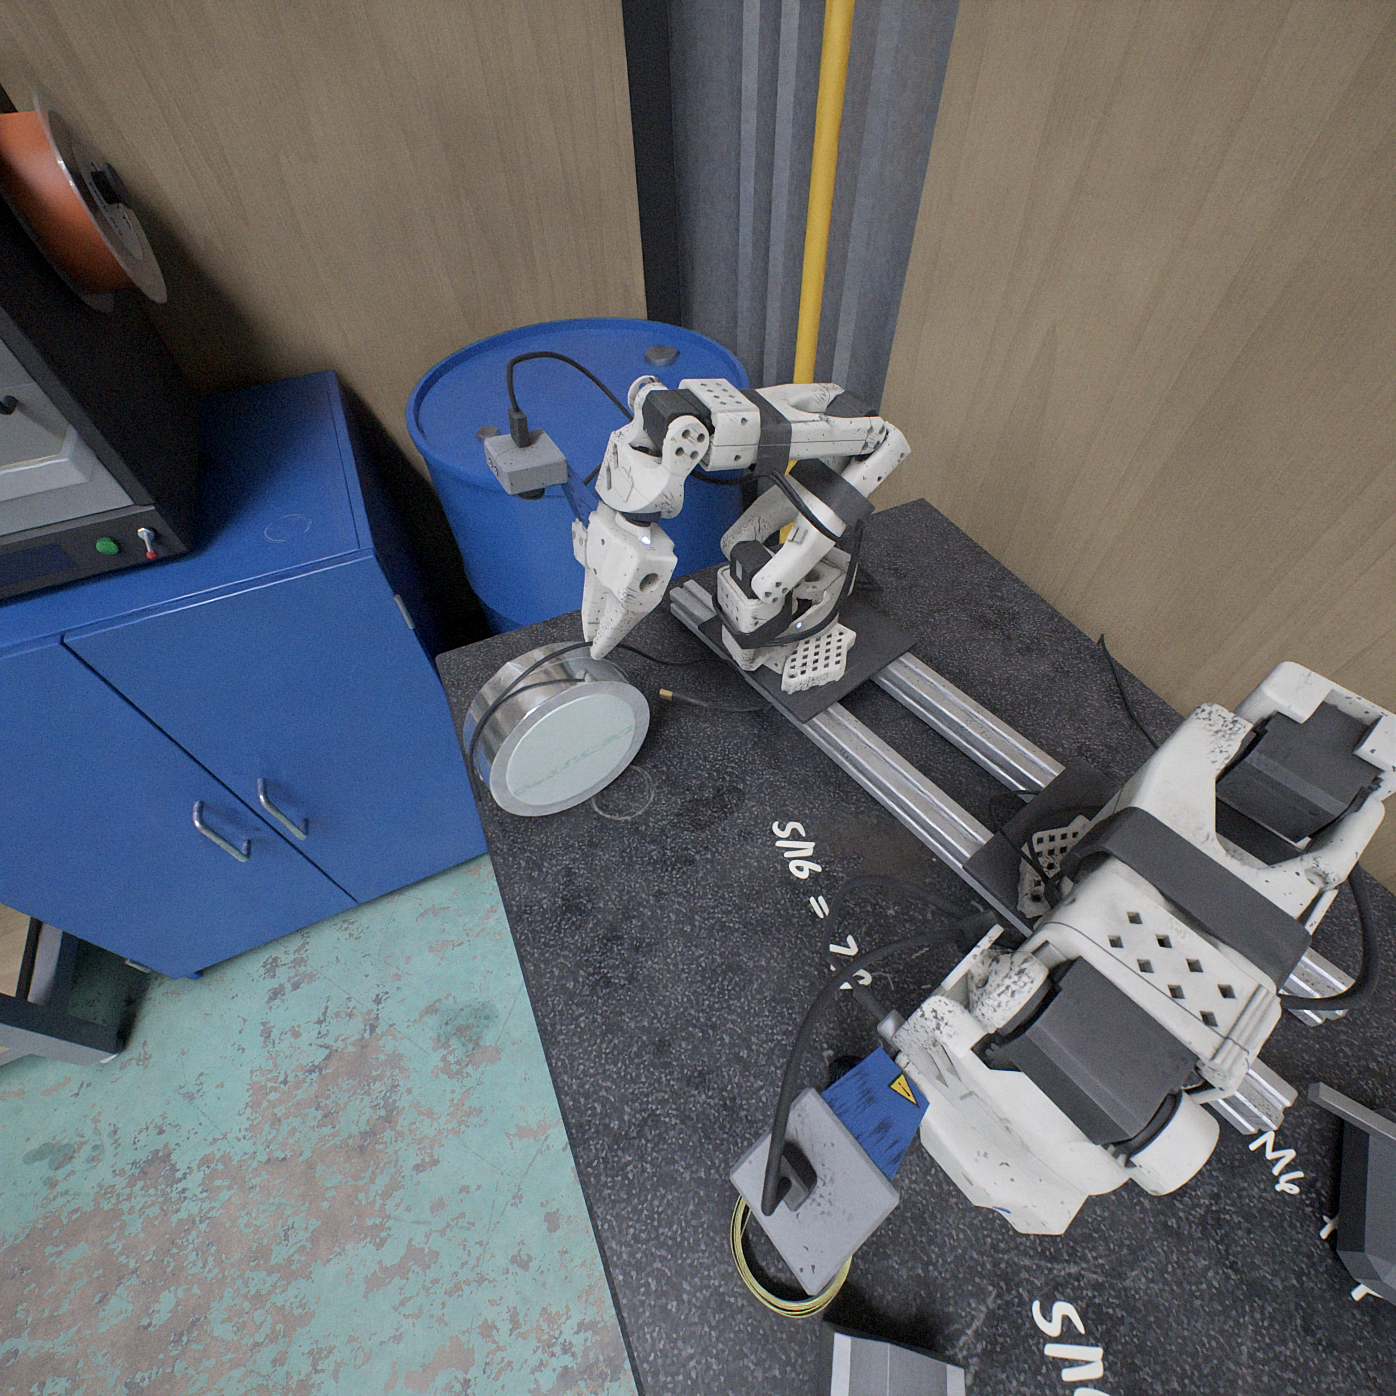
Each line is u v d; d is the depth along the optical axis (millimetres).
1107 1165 172
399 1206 1101
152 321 1048
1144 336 548
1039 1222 203
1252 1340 330
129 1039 1272
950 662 624
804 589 528
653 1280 348
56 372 656
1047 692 599
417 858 1345
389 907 1431
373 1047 1256
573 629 661
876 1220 176
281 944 1384
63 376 667
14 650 742
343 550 845
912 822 502
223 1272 1051
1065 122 547
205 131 931
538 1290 1032
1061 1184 184
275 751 993
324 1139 1163
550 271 1244
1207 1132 148
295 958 1365
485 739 441
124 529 776
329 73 944
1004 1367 325
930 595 685
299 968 1352
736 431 358
